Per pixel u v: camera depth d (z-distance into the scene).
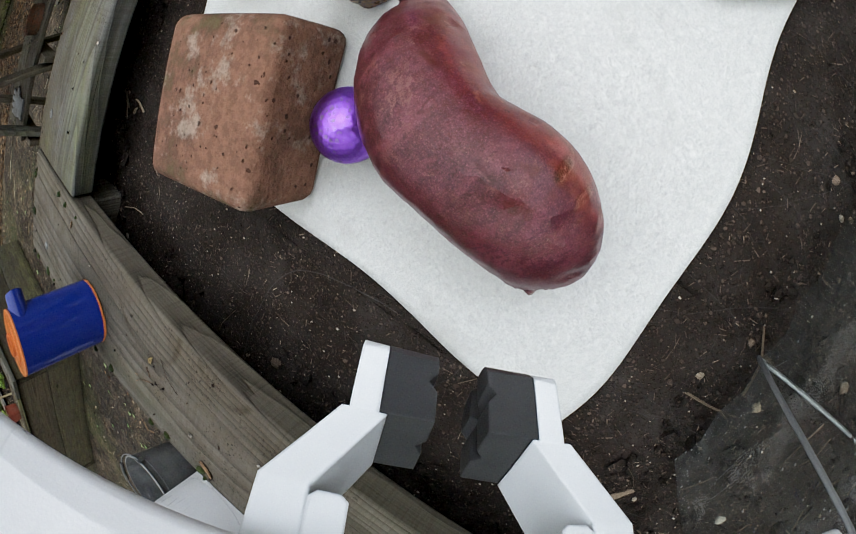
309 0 0.259
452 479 0.305
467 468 0.085
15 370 1.447
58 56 0.302
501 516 0.297
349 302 0.303
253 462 0.283
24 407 1.510
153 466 1.275
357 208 0.281
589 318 0.241
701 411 0.228
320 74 0.243
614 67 0.205
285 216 0.306
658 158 0.208
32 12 0.914
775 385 0.174
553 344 0.253
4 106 1.932
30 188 1.755
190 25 0.222
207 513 0.471
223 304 0.354
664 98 0.199
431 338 0.286
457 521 0.312
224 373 0.277
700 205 0.204
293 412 0.280
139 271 0.308
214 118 0.228
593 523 0.064
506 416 0.080
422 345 0.290
